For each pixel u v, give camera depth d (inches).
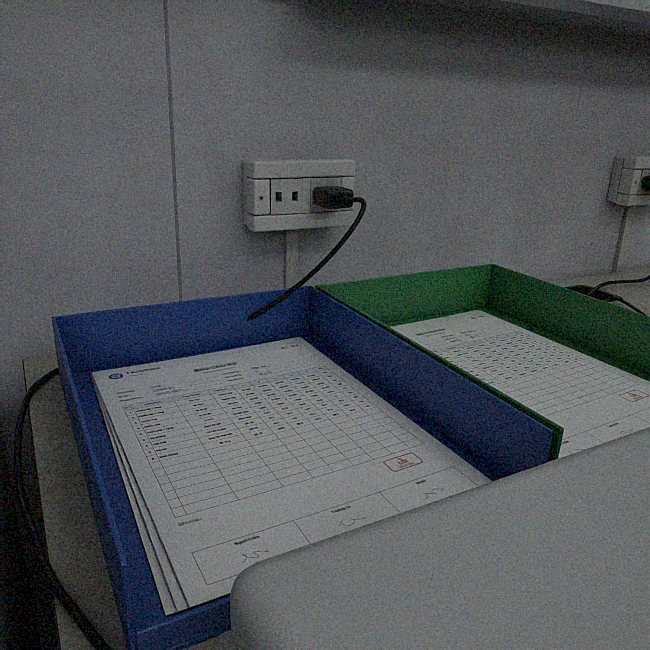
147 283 24.28
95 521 13.93
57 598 11.65
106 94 21.32
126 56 21.23
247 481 15.20
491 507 10.36
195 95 22.79
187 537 13.13
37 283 22.28
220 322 23.24
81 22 20.23
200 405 18.91
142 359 22.21
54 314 22.93
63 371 17.80
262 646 7.83
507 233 33.01
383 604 8.26
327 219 25.50
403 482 15.38
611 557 9.28
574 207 34.92
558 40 30.32
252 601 8.38
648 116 35.44
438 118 28.39
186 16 21.73
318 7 23.93
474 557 9.19
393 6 25.45
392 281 26.62
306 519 13.89
